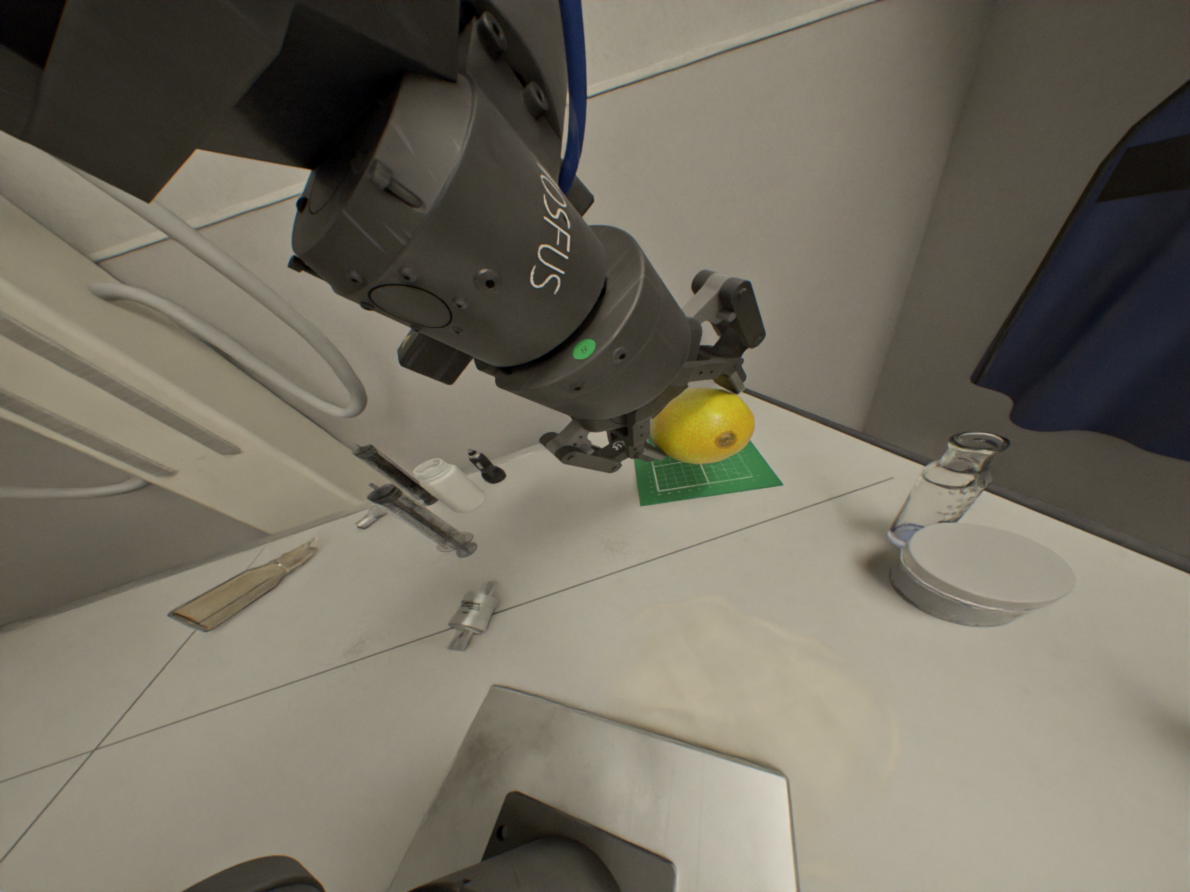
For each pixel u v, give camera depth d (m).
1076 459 0.616
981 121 0.504
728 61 0.419
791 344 0.742
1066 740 0.139
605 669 0.213
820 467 0.307
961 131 0.526
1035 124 0.463
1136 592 0.171
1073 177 0.459
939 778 0.140
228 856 0.186
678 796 0.144
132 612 0.436
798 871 0.130
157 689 0.308
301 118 0.058
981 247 0.577
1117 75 0.395
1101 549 0.191
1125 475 0.570
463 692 0.226
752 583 0.233
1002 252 0.558
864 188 0.557
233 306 0.469
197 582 0.453
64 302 0.347
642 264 0.092
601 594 0.260
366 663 0.267
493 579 0.305
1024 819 0.126
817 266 0.632
